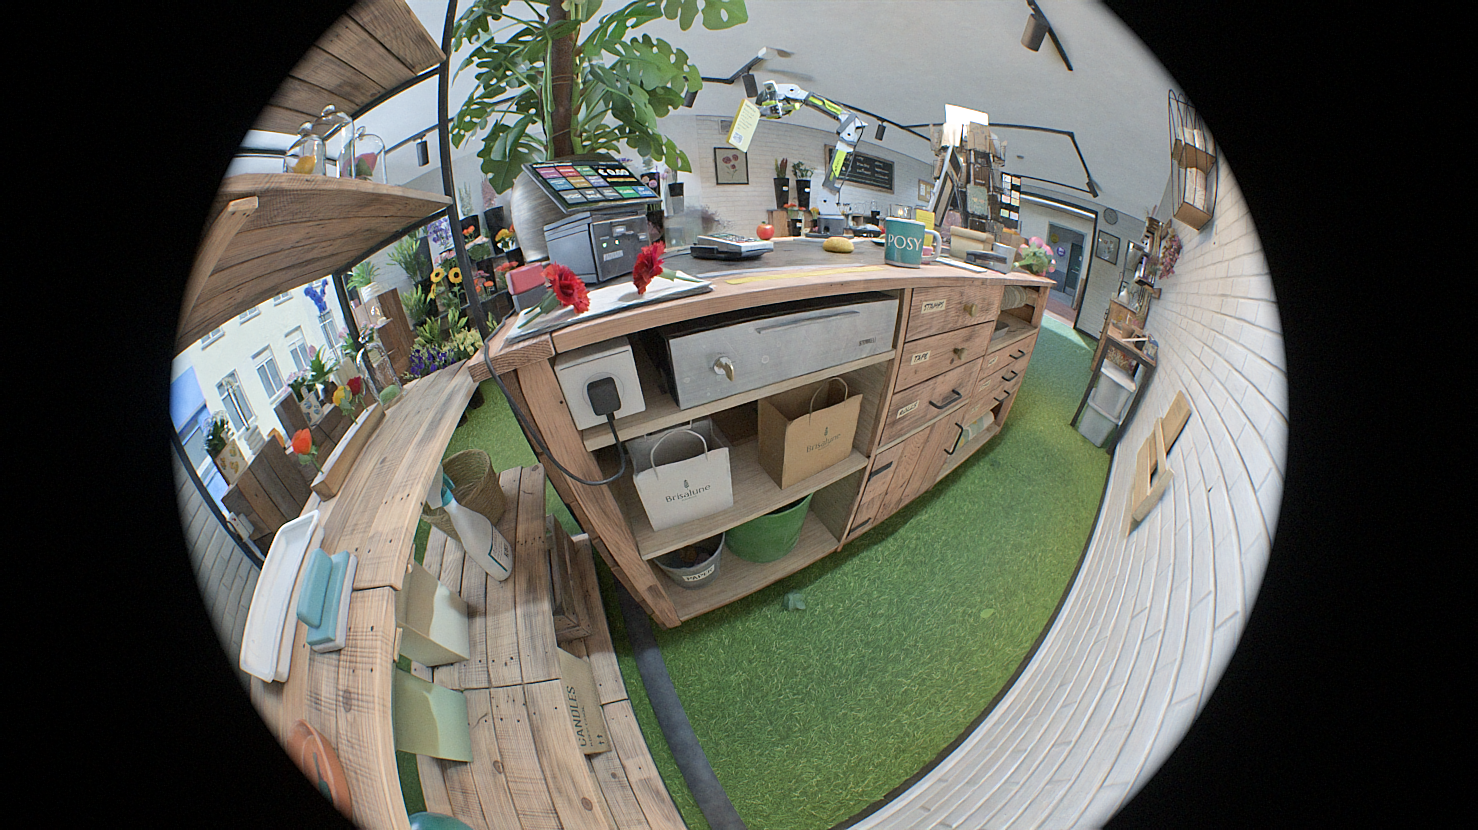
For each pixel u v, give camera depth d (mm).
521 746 224
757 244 532
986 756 225
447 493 393
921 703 516
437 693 210
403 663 485
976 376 804
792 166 3160
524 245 597
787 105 638
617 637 768
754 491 668
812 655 705
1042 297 898
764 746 497
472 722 228
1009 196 1523
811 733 512
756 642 766
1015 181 1404
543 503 666
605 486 455
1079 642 296
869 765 403
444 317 2100
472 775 142
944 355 641
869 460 718
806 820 292
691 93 1629
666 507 562
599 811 160
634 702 609
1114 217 1583
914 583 838
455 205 389
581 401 346
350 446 267
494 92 481
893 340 546
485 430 1734
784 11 686
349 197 110
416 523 213
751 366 426
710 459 538
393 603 133
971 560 847
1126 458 726
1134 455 626
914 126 2198
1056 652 363
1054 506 915
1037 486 1032
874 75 1304
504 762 188
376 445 308
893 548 959
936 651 628
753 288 347
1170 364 432
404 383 1334
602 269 462
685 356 376
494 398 2099
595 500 431
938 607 745
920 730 443
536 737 245
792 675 670
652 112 451
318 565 90
